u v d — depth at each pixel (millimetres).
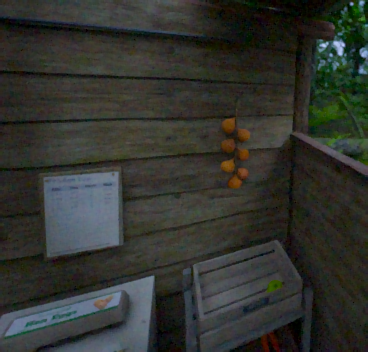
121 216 910
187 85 1015
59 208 812
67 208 823
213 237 1132
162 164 997
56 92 804
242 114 1140
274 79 1203
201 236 1105
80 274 882
